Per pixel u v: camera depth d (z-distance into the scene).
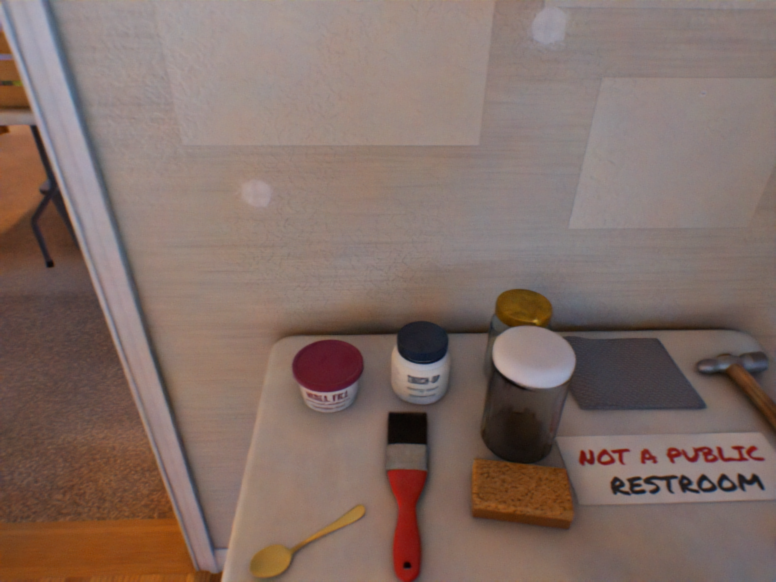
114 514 1.414
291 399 0.761
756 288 0.894
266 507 0.621
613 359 0.833
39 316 2.105
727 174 0.776
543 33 0.659
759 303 0.912
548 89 0.699
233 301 0.866
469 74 0.684
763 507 0.630
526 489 0.612
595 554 0.580
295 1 0.630
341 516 0.613
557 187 0.777
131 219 0.778
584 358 0.821
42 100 0.673
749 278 0.882
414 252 0.828
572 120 0.723
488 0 0.637
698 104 0.717
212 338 0.907
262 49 0.657
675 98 0.711
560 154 0.749
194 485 1.118
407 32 0.653
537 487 0.615
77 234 0.777
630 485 0.651
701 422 0.737
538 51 0.672
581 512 0.621
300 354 0.754
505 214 0.798
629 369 0.815
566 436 0.713
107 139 0.712
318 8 0.635
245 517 0.610
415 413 0.725
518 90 0.698
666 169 0.768
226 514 1.186
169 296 0.856
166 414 0.981
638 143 0.744
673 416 0.745
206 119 0.702
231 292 0.856
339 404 0.734
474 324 0.913
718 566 0.571
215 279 0.841
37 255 2.481
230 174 0.746
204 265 0.826
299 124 0.710
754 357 0.805
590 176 0.769
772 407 0.732
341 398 0.727
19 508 1.424
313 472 0.661
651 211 0.805
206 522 1.198
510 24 0.653
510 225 0.809
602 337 0.885
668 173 0.771
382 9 0.638
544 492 0.610
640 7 0.648
